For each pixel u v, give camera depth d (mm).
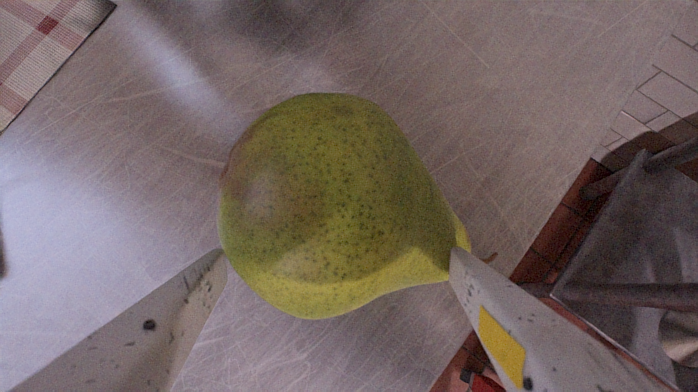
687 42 653
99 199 186
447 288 168
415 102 189
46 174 191
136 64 202
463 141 183
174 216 182
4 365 171
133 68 201
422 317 166
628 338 740
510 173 178
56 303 176
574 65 189
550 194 175
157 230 181
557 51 191
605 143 1000
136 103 197
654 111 816
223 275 135
